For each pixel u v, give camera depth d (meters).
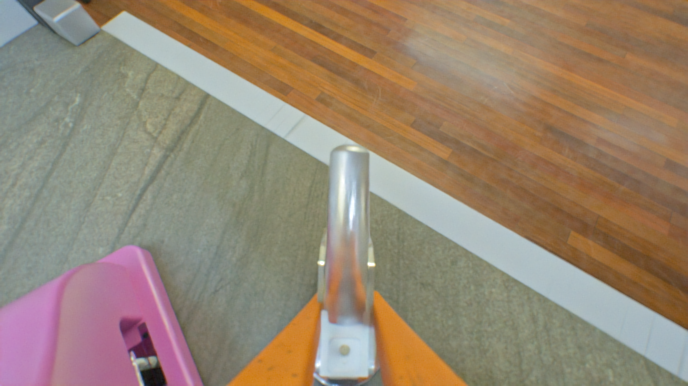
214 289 0.194
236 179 0.225
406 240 0.207
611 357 0.178
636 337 0.185
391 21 1.605
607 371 0.175
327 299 0.135
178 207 0.216
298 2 1.666
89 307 0.139
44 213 0.214
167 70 0.269
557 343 0.181
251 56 1.502
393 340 0.103
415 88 1.420
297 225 0.211
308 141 0.242
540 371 0.175
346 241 0.122
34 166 0.230
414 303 0.190
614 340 0.182
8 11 0.273
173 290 0.193
